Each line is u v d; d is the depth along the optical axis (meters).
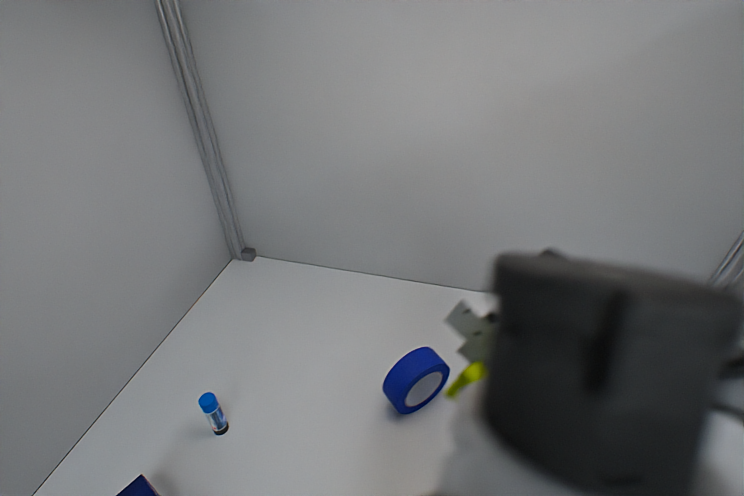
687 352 0.073
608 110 0.642
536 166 0.726
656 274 0.113
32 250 0.545
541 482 0.091
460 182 0.783
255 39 0.709
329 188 0.867
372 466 0.628
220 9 0.692
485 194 0.785
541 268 0.094
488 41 0.623
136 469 0.625
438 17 0.620
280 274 0.995
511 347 0.102
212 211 0.931
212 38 0.726
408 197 0.832
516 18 0.596
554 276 0.089
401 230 0.889
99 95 0.609
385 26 0.645
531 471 0.094
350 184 0.847
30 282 0.548
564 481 0.090
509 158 0.730
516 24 0.601
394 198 0.842
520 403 0.098
